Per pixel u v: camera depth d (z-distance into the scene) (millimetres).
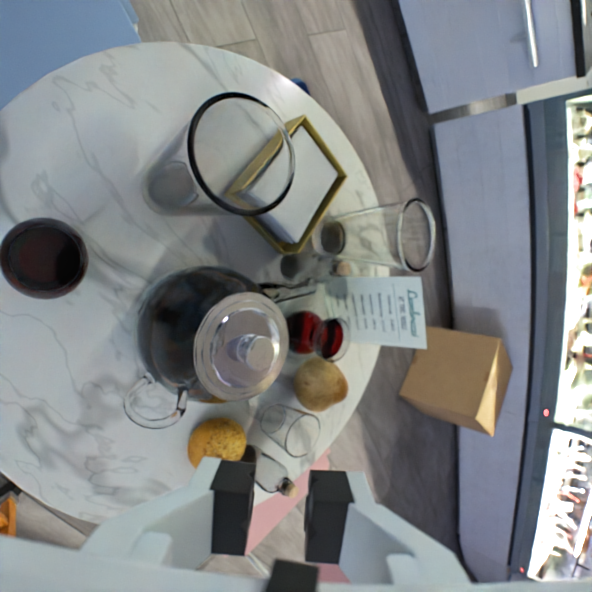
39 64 438
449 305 2534
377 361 1936
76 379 297
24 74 428
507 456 2559
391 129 1825
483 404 1830
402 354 2120
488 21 1472
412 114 1963
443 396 1951
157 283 322
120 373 325
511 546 2913
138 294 331
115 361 321
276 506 876
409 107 1935
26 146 250
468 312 2362
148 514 58
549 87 2826
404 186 1958
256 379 294
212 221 379
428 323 2320
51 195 268
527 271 1946
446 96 1838
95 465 313
